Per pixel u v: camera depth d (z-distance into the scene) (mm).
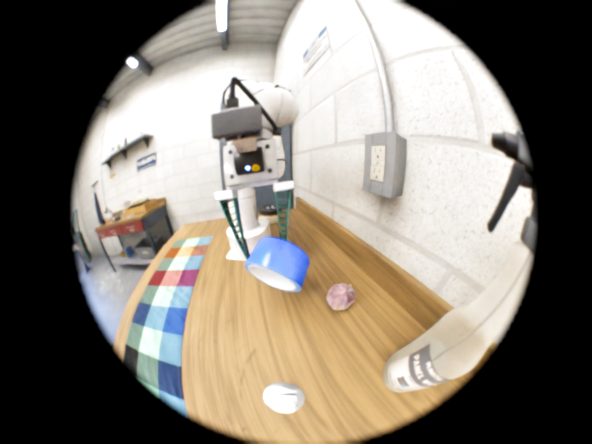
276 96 148
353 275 298
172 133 1010
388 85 154
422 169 170
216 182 1541
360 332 159
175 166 1204
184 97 861
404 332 132
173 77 556
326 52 269
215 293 226
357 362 107
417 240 197
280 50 808
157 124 811
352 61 204
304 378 91
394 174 189
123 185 735
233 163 154
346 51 196
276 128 162
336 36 179
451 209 127
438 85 68
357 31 108
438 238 154
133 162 767
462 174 98
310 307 221
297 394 62
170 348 65
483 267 60
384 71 139
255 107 77
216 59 751
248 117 79
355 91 254
